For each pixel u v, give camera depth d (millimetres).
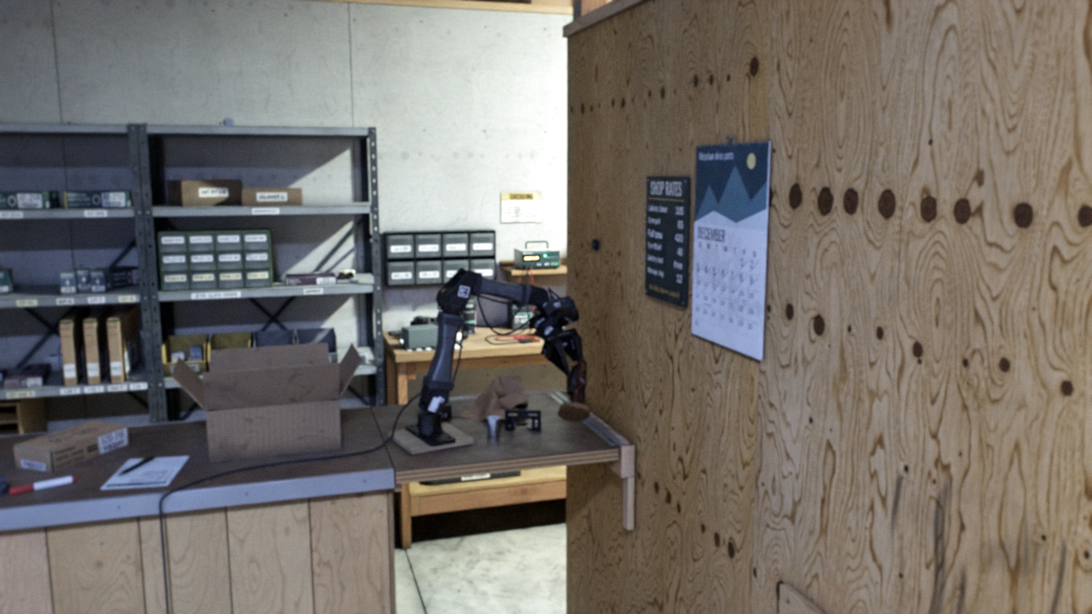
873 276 1354
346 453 2257
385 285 4177
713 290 1848
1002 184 1103
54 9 3601
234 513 2071
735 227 1746
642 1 2146
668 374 2108
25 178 3659
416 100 4094
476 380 4384
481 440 2367
